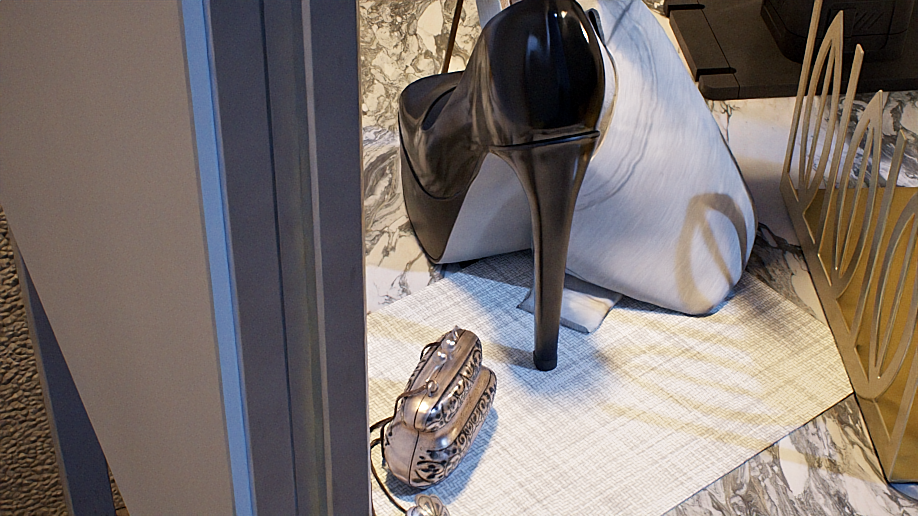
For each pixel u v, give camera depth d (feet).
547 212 2.400
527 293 2.795
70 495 4.002
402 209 2.994
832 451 2.506
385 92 3.320
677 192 2.673
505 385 2.605
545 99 2.260
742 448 2.500
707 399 2.588
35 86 2.044
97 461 3.973
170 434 1.767
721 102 3.314
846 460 2.491
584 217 2.671
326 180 1.328
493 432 2.518
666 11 3.587
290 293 1.427
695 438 2.516
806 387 2.616
